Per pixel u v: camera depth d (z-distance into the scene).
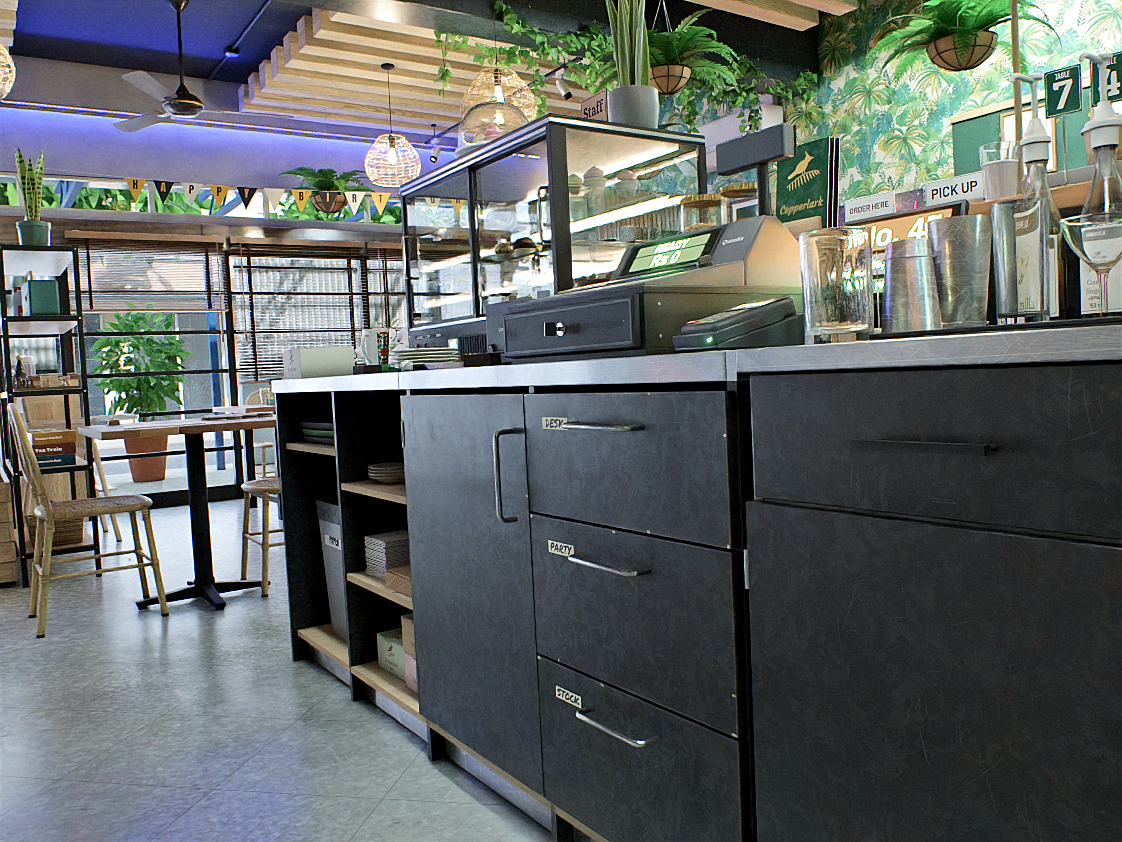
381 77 6.102
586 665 1.458
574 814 1.519
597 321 1.425
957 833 0.911
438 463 1.860
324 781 1.960
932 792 0.933
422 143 7.899
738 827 1.185
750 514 1.128
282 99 6.495
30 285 4.181
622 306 1.370
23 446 3.205
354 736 2.205
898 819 0.971
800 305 1.551
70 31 5.792
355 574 2.411
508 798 1.823
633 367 1.298
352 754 2.098
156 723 2.345
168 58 6.384
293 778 1.982
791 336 1.288
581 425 1.357
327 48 5.517
